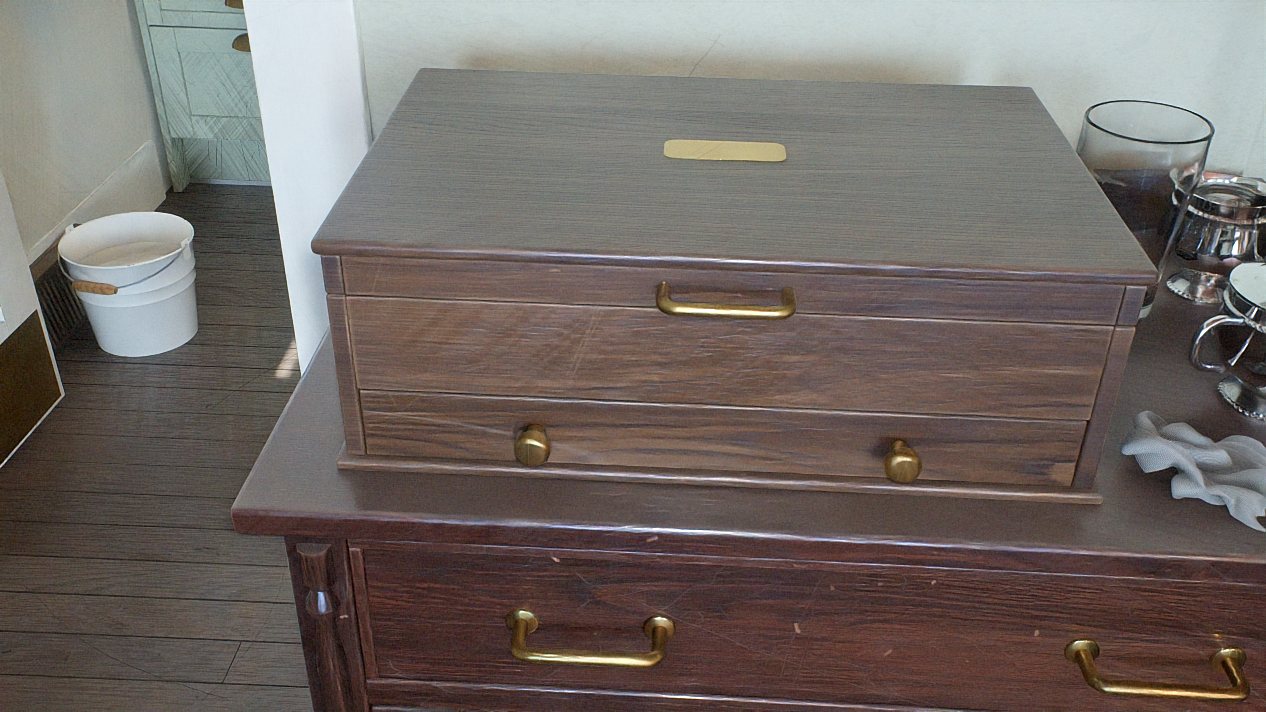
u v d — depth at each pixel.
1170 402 0.835
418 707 0.841
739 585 0.763
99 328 2.455
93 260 2.534
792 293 0.670
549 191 0.735
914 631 0.775
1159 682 0.749
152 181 3.060
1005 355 0.691
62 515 2.050
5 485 2.117
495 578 0.771
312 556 0.755
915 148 0.803
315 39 1.034
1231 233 0.912
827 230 0.694
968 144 0.810
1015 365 0.695
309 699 1.713
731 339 0.696
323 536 0.729
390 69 1.063
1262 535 0.716
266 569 1.941
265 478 0.746
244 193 3.177
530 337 0.702
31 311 2.206
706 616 0.778
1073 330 0.681
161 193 3.114
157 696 1.715
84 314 2.586
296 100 1.064
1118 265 0.661
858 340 0.691
